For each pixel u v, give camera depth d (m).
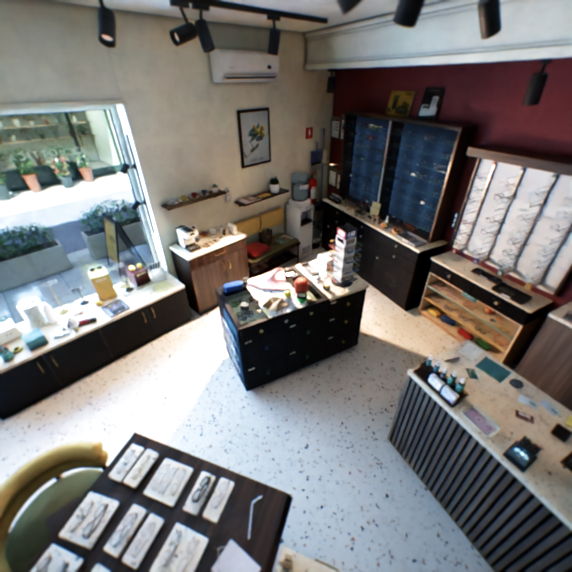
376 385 3.012
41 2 2.195
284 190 4.439
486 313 3.178
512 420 1.723
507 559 1.707
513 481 1.557
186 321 3.824
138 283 3.495
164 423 2.703
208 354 3.373
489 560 1.831
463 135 2.903
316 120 4.572
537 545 1.536
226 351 3.408
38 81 2.329
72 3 2.293
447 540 2.010
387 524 2.080
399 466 2.385
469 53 2.245
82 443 1.809
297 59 3.911
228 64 3.099
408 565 1.910
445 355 2.125
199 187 3.623
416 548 1.976
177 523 1.463
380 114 3.842
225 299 2.753
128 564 1.346
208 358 3.325
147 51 2.740
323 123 4.704
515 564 1.667
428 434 2.029
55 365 2.834
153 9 2.474
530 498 1.499
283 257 4.837
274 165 4.325
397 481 2.297
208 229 3.946
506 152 2.598
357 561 1.926
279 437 2.588
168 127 3.112
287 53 3.772
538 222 2.675
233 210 4.116
